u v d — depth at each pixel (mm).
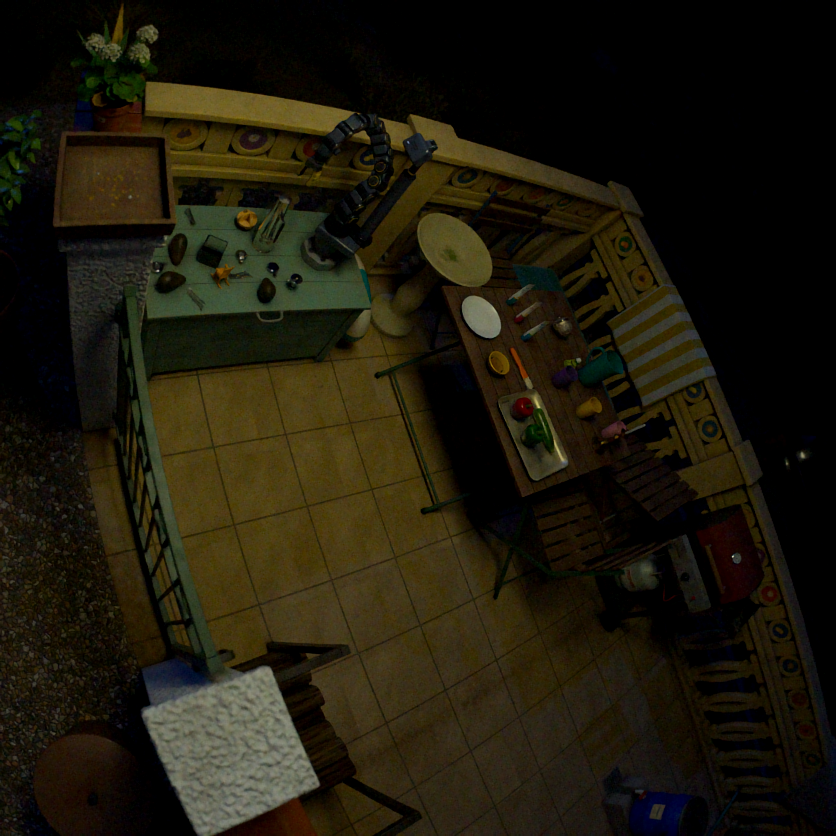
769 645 2724
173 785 601
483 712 2257
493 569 2619
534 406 2139
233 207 1804
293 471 2153
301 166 1535
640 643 3104
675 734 3002
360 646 2038
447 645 2289
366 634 2076
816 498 4298
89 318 1068
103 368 1311
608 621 2932
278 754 725
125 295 968
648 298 3024
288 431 2204
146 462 1008
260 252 1812
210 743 667
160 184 918
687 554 2458
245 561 1884
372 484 2373
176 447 1863
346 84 3980
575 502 2487
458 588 2447
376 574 2215
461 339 2031
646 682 3009
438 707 2134
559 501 2420
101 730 1123
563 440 2178
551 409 2204
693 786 2928
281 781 706
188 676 1019
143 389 937
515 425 2027
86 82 886
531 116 5340
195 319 1633
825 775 2365
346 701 1903
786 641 2651
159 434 1835
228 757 674
